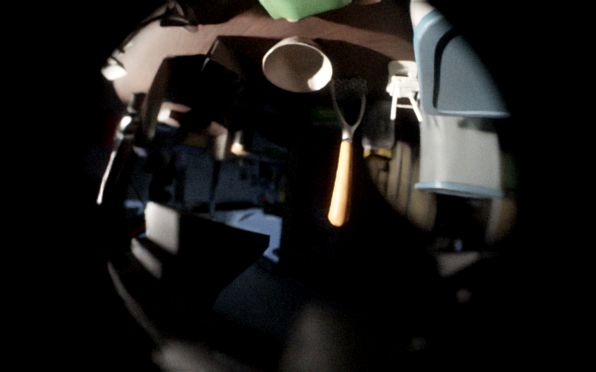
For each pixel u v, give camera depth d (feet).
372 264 4.736
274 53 0.461
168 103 0.909
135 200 8.871
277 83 0.609
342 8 0.248
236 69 0.506
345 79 0.658
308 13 0.206
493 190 0.302
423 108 0.344
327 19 0.308
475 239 4.962
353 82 0.672
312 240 10.461
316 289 6.115
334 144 9.344
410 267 0.169
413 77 0.438
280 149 12.970
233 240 0.217
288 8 0.196
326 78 0.538
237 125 1.495
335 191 0.754
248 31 0.377
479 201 5.454
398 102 0.728
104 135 3.528
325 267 5.945
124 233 0.603
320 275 6.058
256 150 14.257
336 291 5.495
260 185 23.552
